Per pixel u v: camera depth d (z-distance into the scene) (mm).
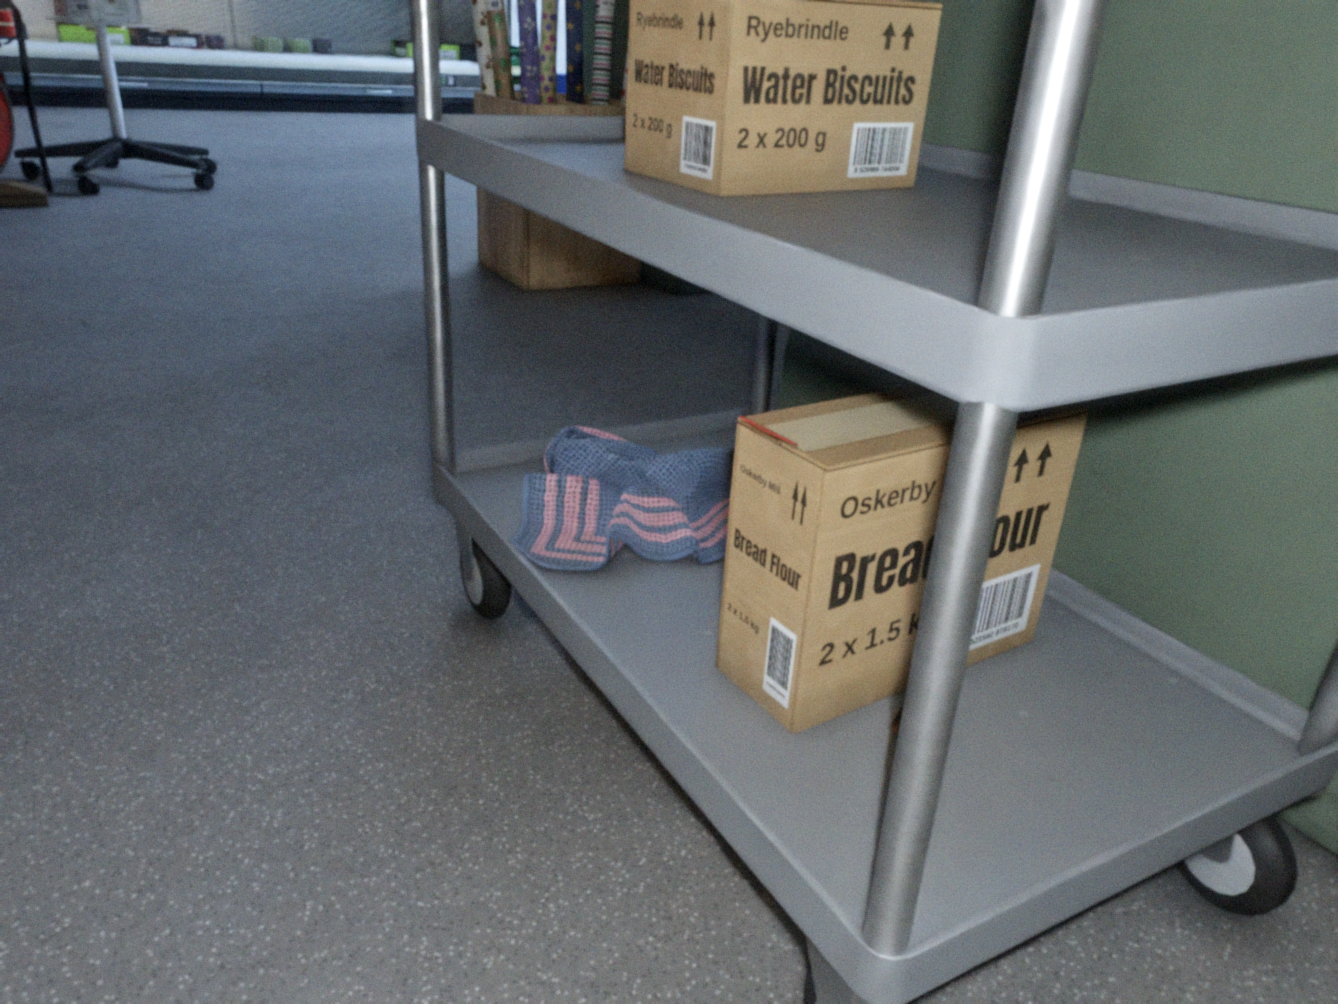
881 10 797
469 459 1156
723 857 852
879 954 558
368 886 804
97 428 1589
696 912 798
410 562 1267
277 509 1376
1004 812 697
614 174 856
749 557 763
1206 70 878
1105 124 966
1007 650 881
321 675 1047
